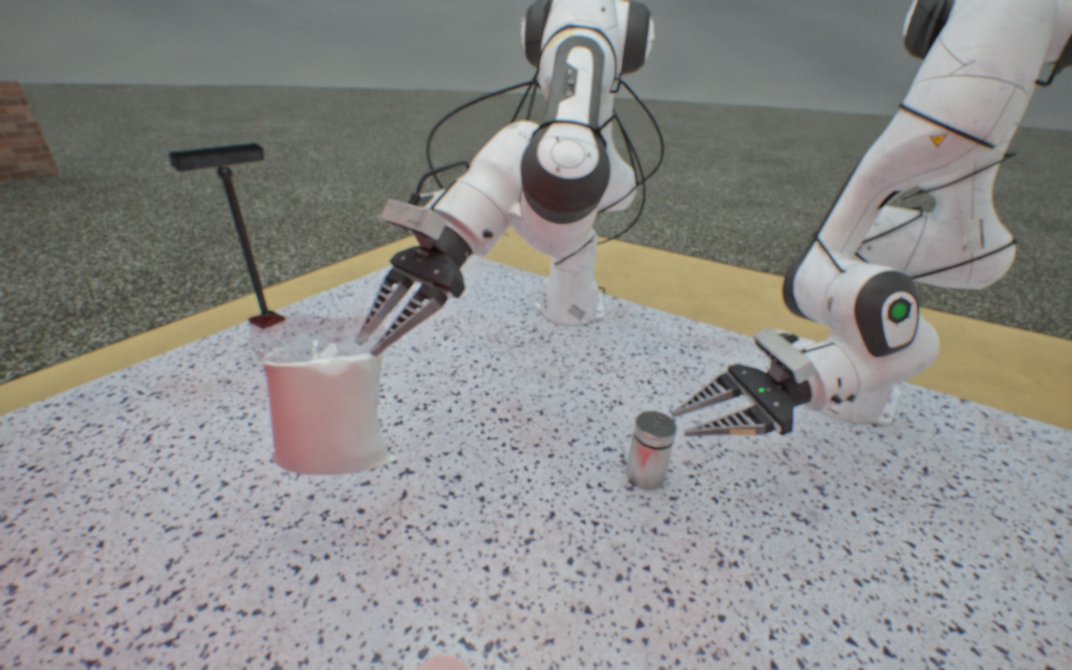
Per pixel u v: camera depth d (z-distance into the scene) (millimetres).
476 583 596
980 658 545
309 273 3203
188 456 757
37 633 524
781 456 816
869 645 552
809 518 705
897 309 573
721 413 911
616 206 1051
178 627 535
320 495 702
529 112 663
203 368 963
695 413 908
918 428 898
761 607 585
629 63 769
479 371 997
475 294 1318
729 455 813
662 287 3262
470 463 771
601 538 660
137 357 2270
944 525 705
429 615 559
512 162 582
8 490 685
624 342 1127
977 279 730
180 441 784
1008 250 705
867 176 625
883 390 873
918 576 631
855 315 588
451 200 566
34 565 590
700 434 621
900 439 869
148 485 704
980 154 544
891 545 671
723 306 3044
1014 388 2374
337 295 1275
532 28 749
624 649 536
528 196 513
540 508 699
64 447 762
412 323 543
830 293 621
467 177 581
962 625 577
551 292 1185
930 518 715
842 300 601
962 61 517
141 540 626
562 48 570
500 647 532
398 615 558
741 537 671
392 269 604
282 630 538
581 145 494
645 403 928
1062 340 2845
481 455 787
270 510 676
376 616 555
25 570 584
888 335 581
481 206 566
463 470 757
